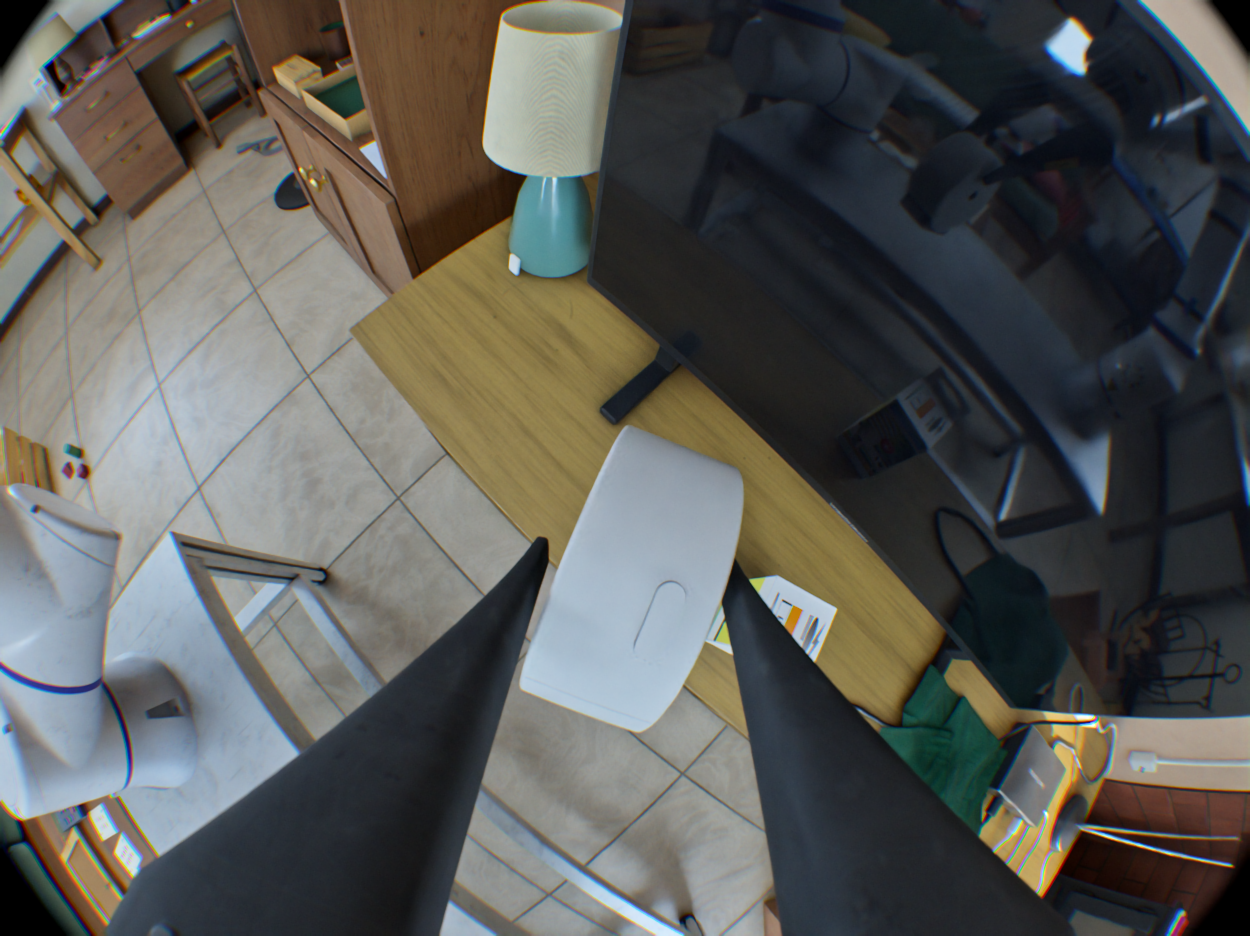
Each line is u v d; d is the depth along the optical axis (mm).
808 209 218
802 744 59
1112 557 180
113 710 224
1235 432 79
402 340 461
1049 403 176
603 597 100
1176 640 145
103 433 802
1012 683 343
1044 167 108
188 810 285
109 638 328
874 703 415
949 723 411
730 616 104
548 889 711
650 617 99
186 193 1111
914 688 426
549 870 730
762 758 66
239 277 1037
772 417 386
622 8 372
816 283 253
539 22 277
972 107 114
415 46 348
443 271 495
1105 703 232
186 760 299
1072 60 66
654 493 111
